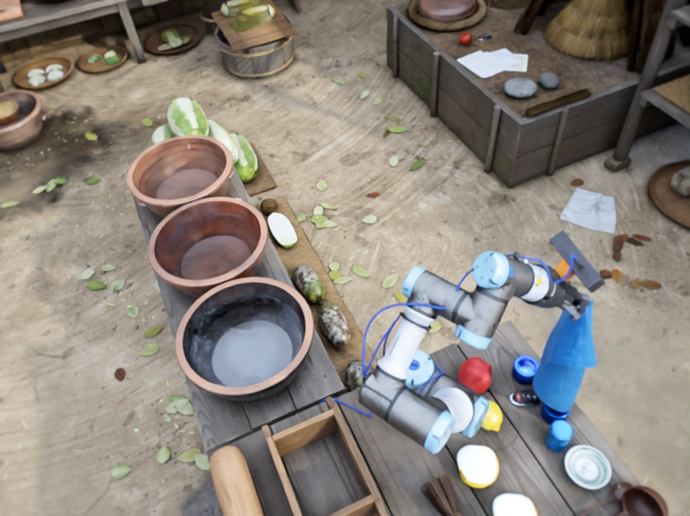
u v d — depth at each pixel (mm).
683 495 1819
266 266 2138
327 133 3195
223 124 3324
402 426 1029
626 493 1220
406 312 1059
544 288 1021
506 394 1438
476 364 1415
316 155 3075
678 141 2935
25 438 2114
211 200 2131
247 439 1410
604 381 2095
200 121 2616
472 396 1225
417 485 1307
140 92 3617
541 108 2553
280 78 3604
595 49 2788
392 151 3050
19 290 2595
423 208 2751
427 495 1254
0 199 3027
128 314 2453
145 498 1937
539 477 1299
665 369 2108
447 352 1530
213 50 3898
